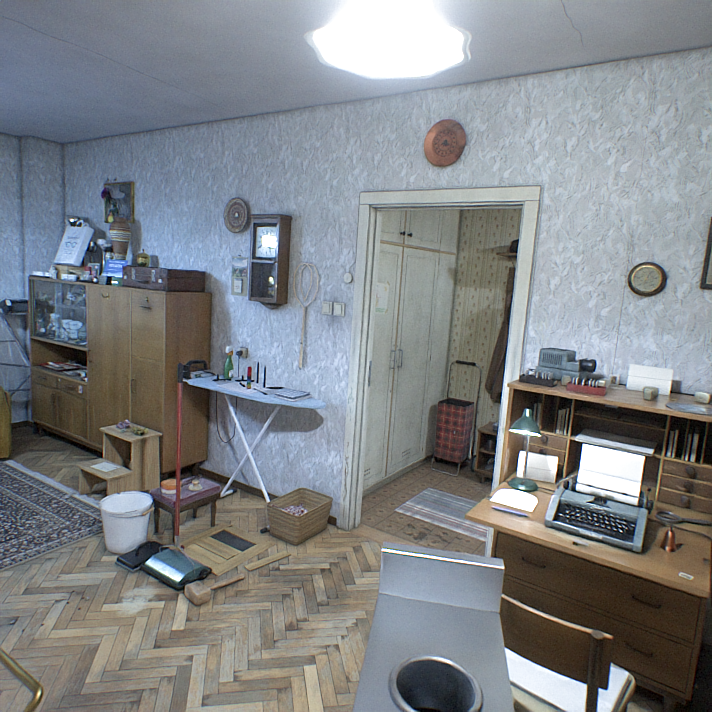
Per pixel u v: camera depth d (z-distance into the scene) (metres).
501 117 2.670
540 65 2.467
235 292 3.814
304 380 3.529
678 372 2.341
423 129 2.907
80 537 3.125
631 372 2.329
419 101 2.906
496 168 2.705
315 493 3.501
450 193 2.839
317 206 3.348
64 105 3.643
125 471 3.583
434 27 1.093
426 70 1.206
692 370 2.311
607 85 2.398
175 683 2.098
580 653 1.309
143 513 2.984
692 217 2.264
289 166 3.444
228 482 3.735
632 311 2.420
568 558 2.231
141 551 2.955
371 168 3.109
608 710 1.474
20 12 2.285
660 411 1.989
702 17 1.963
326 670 2.216
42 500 3.564
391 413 4.069
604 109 2.413
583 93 2.455
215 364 3.999
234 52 2.548
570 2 1.911
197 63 2.714
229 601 2.629
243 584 2.777
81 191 4.781
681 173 2.273
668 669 2.058
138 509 2.968
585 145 2.469
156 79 2.998
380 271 3.658
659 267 2.327
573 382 2.218
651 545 1.854
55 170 4.852
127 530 2.966
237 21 2.224
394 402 4.085
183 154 3.994
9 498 3.563
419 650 1.188
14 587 2.635
